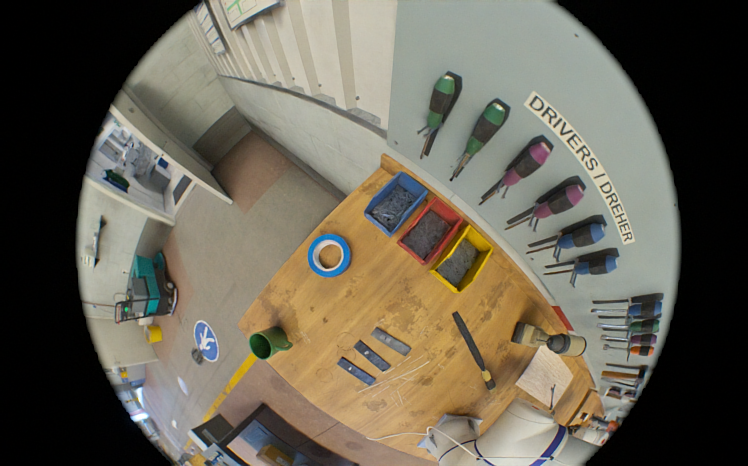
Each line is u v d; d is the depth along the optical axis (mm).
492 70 125
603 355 193
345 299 471
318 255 493
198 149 1227
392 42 178
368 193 541
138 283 657
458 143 285
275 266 1351
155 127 469
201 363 1062
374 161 599
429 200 526
